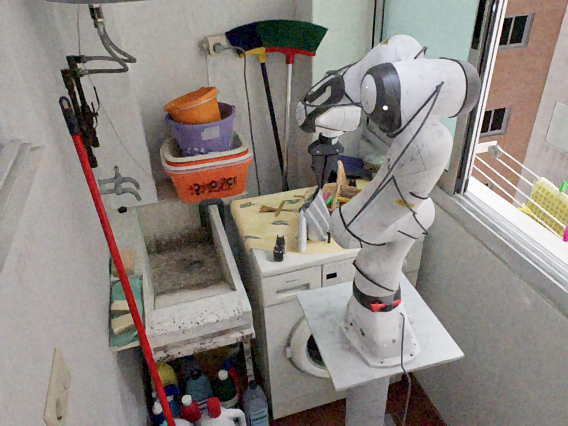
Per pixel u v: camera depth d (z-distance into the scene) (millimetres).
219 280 1862
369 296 1121
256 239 1614
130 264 1580
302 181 2330
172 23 1847
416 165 820
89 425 991
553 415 1251
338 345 1173
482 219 1423
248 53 1943
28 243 826
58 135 1232
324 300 1313
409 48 859
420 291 1837
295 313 1627
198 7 1846
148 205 1980
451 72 798
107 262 1599
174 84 1969
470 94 810
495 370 1460
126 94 1745
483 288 1438
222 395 1806
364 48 1902
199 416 1795
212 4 1856
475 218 1426
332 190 1747
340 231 997
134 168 1902
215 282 1811
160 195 2048
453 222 1526
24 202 858
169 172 1859
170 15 1830
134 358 1786
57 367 825
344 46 1872
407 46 859
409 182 854
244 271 1904
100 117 1759
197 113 1815
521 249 1284
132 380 1644
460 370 1661
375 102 790
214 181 1939
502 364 1420
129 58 1421
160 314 1420
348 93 996
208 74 1953
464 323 1578
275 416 1908
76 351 999
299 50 1805
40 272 860
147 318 1408
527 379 1323
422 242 1633
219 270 2009
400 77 777
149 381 2058
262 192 2378
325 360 1134
